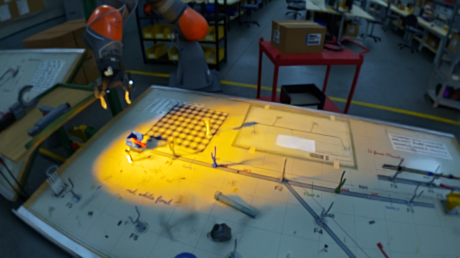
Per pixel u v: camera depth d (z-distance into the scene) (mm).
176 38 1315
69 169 729
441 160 752
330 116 1000
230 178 722
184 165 766
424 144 836
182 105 1073
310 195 663
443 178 677
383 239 526
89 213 593
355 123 961
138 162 772
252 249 532
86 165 750
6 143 649
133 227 571
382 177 706
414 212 582
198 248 533
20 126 735
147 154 806
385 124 951
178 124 952
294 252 521
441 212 566
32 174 1674
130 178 712
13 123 751
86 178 701
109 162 767
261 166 764
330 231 562
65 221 562
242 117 996
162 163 771
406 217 572
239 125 949
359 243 526
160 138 877
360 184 688
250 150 824
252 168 756
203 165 767
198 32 1205
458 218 537
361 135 892
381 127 936
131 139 769
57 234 522
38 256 1249
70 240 514
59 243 504
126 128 930
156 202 642
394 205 611
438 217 554
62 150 2189
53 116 750
